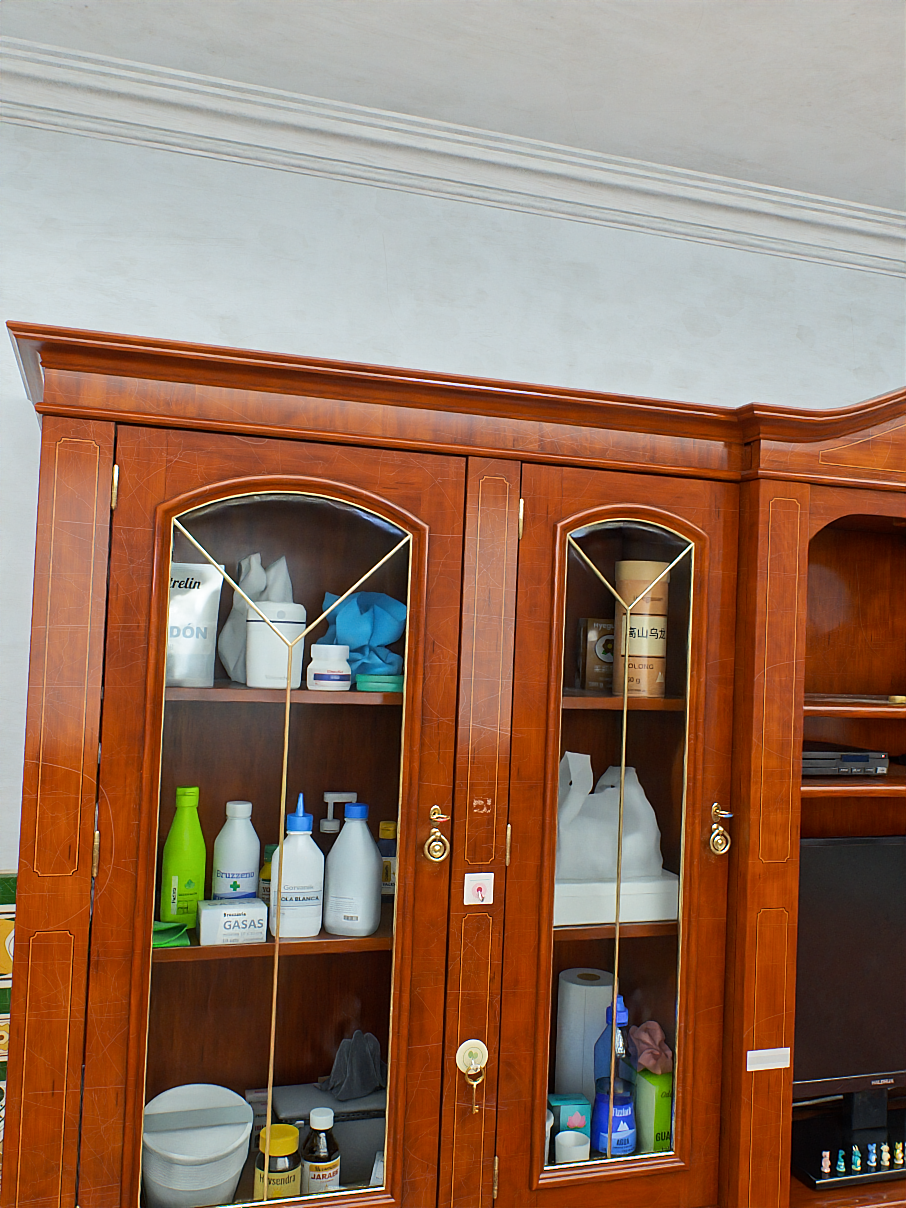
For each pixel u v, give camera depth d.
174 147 1.804
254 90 1.750
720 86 1.695
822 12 1.489
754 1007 1.602
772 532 1.629
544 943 1.543
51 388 1.357
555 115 1.810
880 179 2.003
